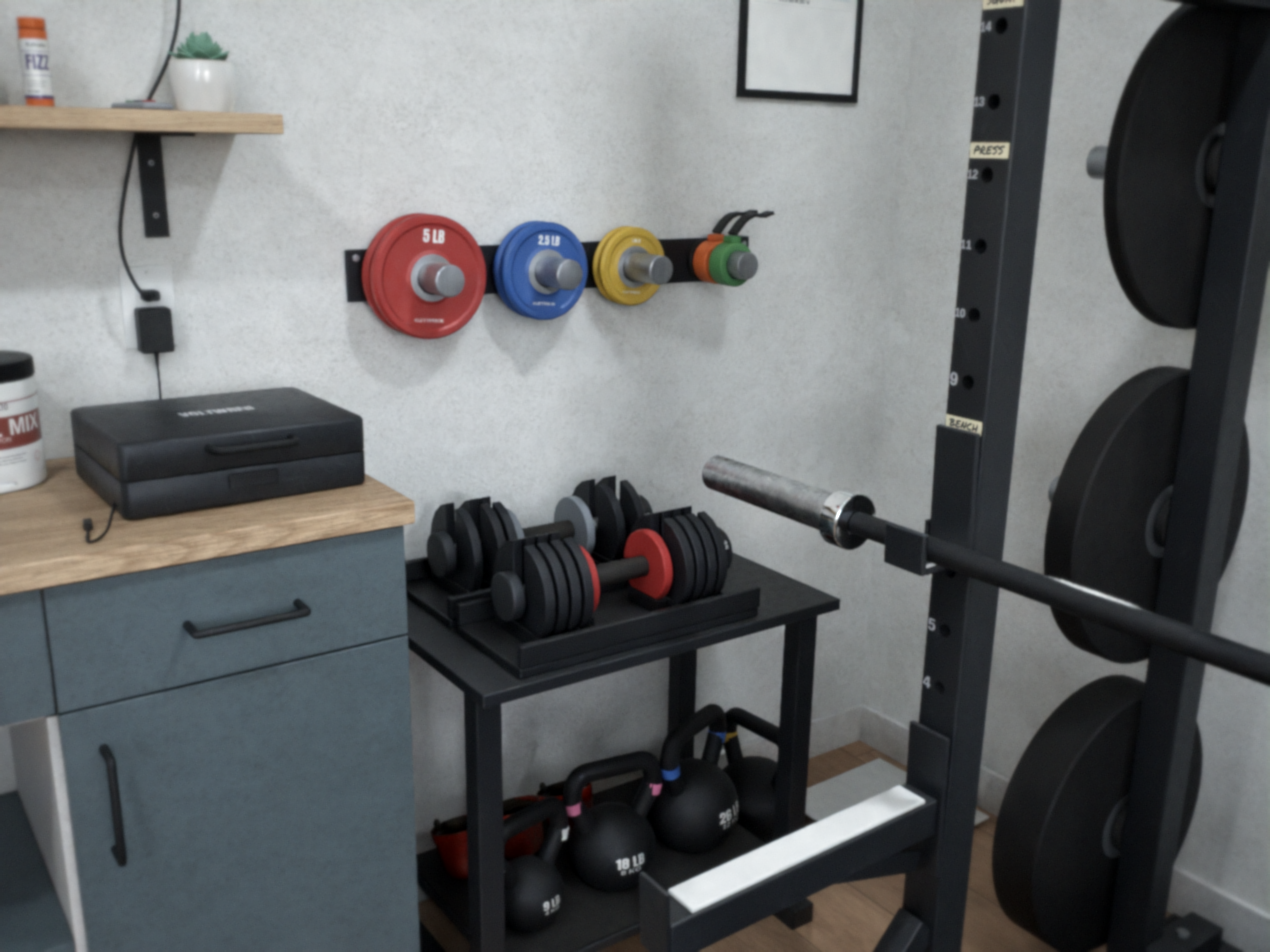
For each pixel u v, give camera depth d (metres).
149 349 1.641
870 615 2.712
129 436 1.372
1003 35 1.246
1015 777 1.816
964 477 1.358
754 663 2.537
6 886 1.482
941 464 1.383
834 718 2.711
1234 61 1.587
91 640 1.293
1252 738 2.002
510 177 1.940
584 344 2.098
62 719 1.294
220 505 1.423
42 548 1.274
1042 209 2.189
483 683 1.616
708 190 2.177
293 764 1.469
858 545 1.450
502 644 1.704
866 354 2.516
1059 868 1.813
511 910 1.835
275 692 1.433
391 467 1.937
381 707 1.523
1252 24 1.531
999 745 2.455
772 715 2.608
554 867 1.892
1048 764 1.790
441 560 1.845
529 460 2.088
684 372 2.243
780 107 2.229
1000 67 1.254
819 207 2.344
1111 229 1.538
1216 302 1.622
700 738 2.495
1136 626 1.128
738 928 1.300
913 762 1.488
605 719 2.330
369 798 1.544
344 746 1.505
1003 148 1.265
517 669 1.630
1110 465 1.639
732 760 2.382
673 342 2.212
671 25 2.050
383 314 1.794
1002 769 2.457
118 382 1.663
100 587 1.285
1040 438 2.264
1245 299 1.598
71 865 1.358
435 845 2.163
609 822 1.951
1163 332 2.029
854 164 2.371
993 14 1.252
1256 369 1.907
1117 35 2.020
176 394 1.713
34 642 1.259
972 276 1.323
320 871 1.527
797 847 1.360
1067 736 1.801
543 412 2.082
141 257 1.643
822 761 2.682
